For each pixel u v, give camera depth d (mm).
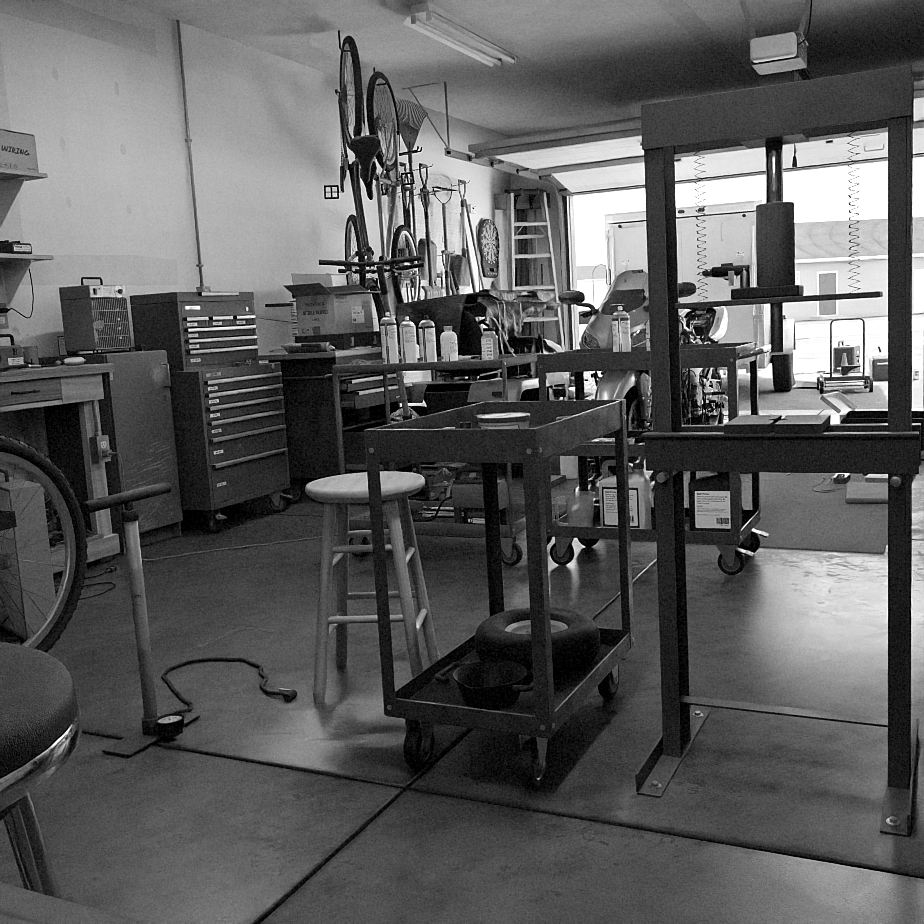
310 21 5805
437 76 7286
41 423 4734
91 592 4072
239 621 3543
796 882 1759
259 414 5359
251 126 6257
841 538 4227
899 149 1890
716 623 3213
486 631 2516
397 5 5605
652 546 4302
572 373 9907
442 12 5723
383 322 4180
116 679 3013
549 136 7408
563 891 1772
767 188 2038
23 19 4723
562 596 3621
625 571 2629
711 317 6903
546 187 9746
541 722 2104
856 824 1940
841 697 2560
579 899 1745
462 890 1794
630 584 2615
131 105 5345
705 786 2129
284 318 6581
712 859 1847
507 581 3870
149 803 2199
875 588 3495
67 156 4963
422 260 7966
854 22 6495
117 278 5265
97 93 5133
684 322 5810
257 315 6326
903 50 7318
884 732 2341
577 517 4335
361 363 4279
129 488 4750
